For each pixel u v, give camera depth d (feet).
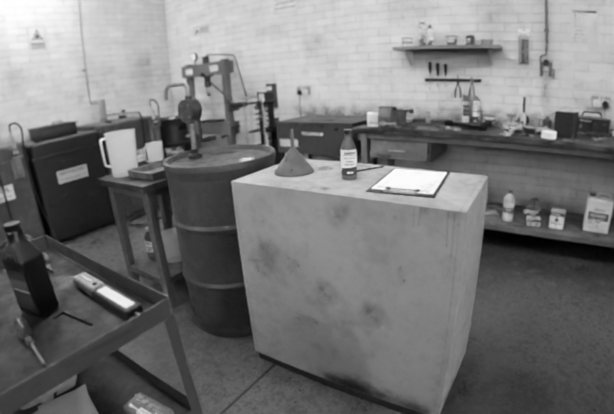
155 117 13.064
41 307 2.559
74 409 2.940
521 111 9.537
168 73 16.228
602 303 6.407
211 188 5.629
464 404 4.706
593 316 6.084
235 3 13.346
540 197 9.919
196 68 13.678
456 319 3.992
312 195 4.368
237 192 5.000
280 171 5.101
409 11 10.279
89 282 2.955
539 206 10.003
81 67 12.743
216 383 5.402
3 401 1.630
